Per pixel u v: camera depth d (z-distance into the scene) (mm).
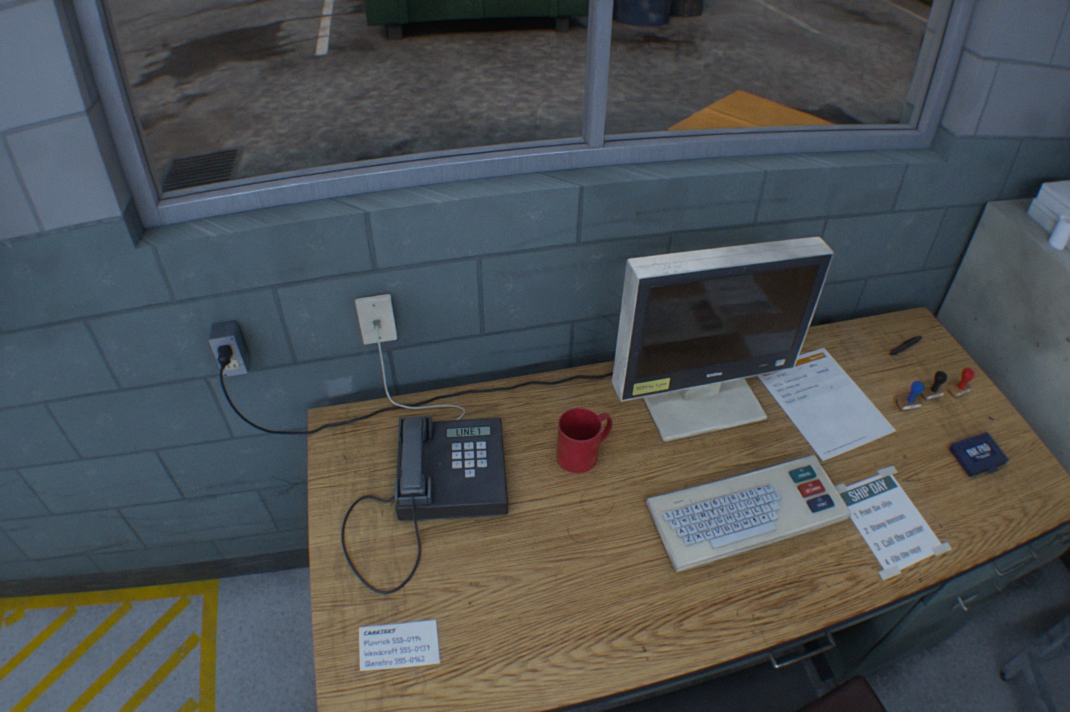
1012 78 1287
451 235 1247
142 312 1177
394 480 1225
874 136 1404
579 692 931
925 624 1316
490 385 1414
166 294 1167
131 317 1177
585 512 1180
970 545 1097
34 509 1451
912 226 1531
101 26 885
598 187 1254
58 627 1626
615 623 1018
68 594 1713
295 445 1518
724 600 1045
